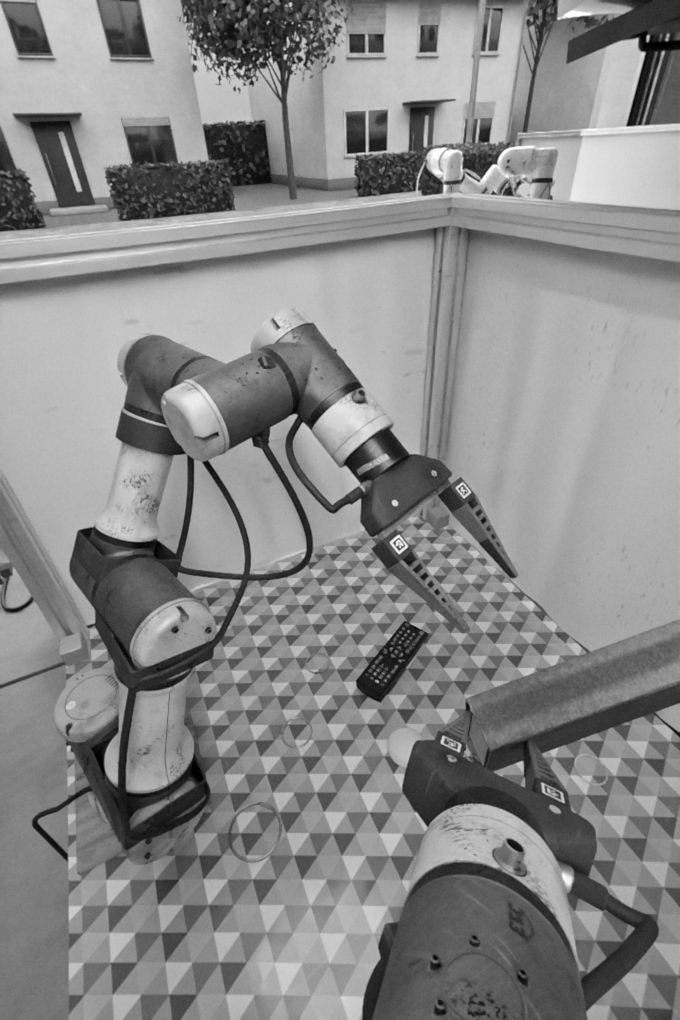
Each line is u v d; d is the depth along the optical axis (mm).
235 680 851
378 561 1071
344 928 582
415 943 157
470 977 139
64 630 897
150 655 411
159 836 517
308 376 414
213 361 406
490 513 1003
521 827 213
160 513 900
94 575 469
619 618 784
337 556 1090
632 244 550
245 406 381
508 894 172
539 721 360
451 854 193
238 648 904
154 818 498
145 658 410
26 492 780
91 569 474
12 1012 1202
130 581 451
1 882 1407
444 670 846
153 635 407
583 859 250
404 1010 136
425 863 199
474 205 743
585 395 714
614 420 681
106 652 913
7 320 651
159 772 502
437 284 876
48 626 2141
